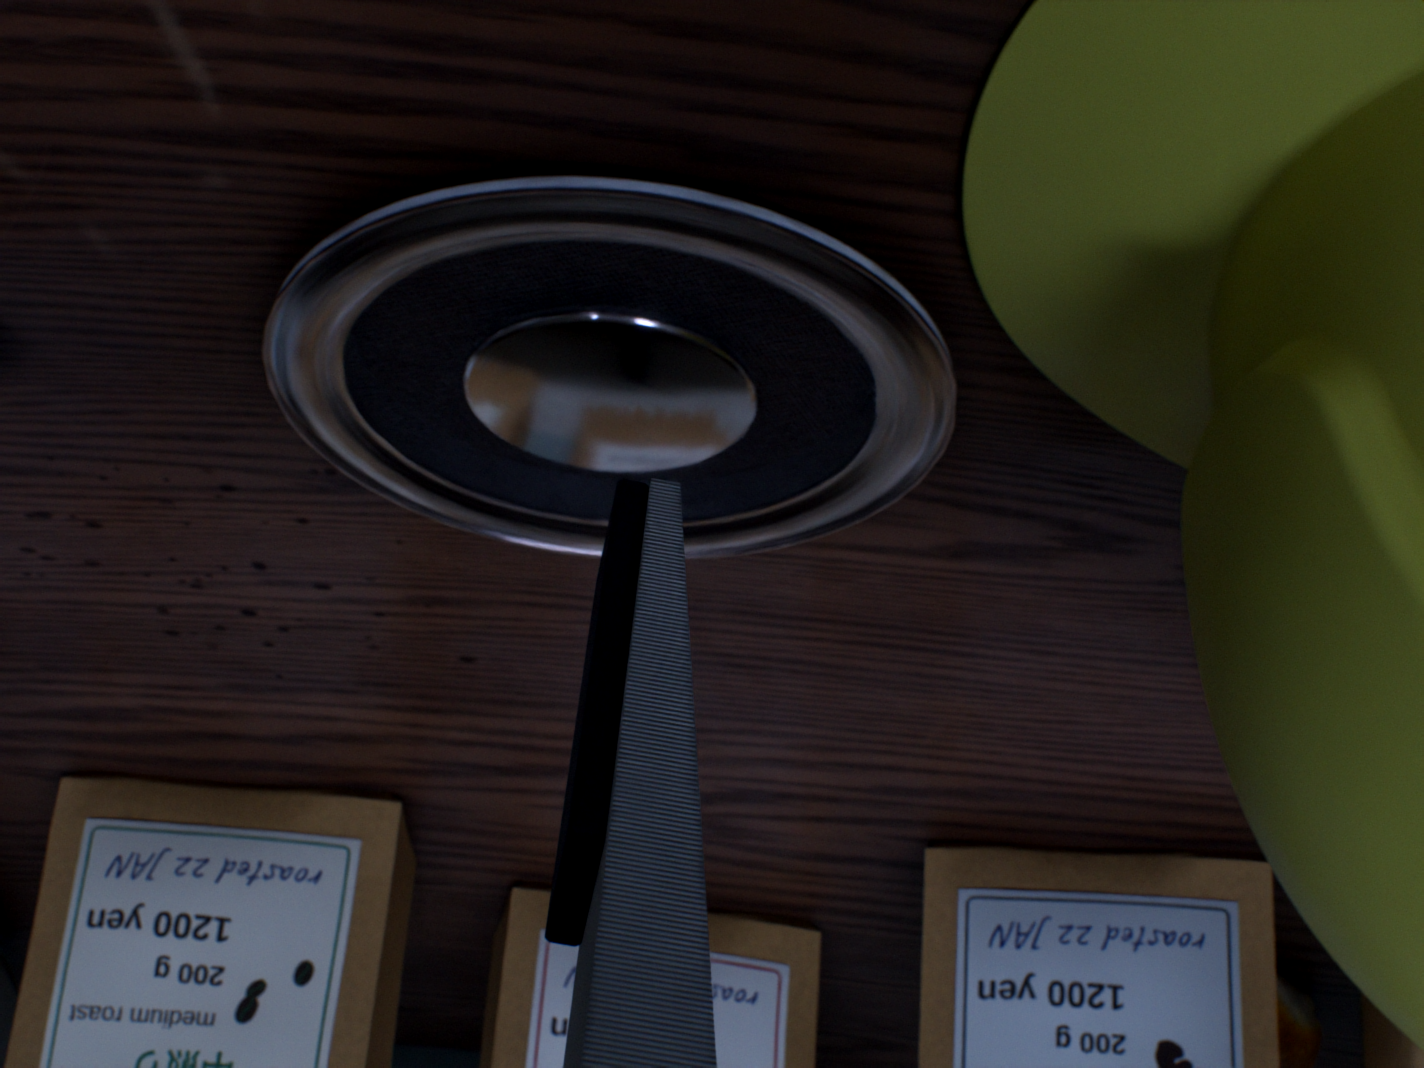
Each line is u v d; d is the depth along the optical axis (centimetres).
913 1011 83.2
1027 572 57.1
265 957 67.5
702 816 70.4
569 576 58.8
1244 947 68.3
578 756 14.1
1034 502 54.4
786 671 62.2
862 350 47.9
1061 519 54.9
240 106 44.6
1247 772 39.1
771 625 60.2
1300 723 36.9
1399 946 36.9
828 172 45.0
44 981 67.4
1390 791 35.5
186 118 45.0
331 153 45.5
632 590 15.3
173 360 51.9
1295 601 36.7
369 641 62.4
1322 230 38.8
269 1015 66.6
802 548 56.9
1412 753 35.0
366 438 51.9
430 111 44.3
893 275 47.6
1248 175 40.9
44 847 75.9
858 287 46.0
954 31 41.5
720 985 74.6
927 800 68.4
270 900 68.3
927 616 59.2
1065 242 44.3
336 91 44.0
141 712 67.0
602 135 44.5
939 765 66.4
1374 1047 65.4
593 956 12.7
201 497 56.8
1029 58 41.4
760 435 52.8
